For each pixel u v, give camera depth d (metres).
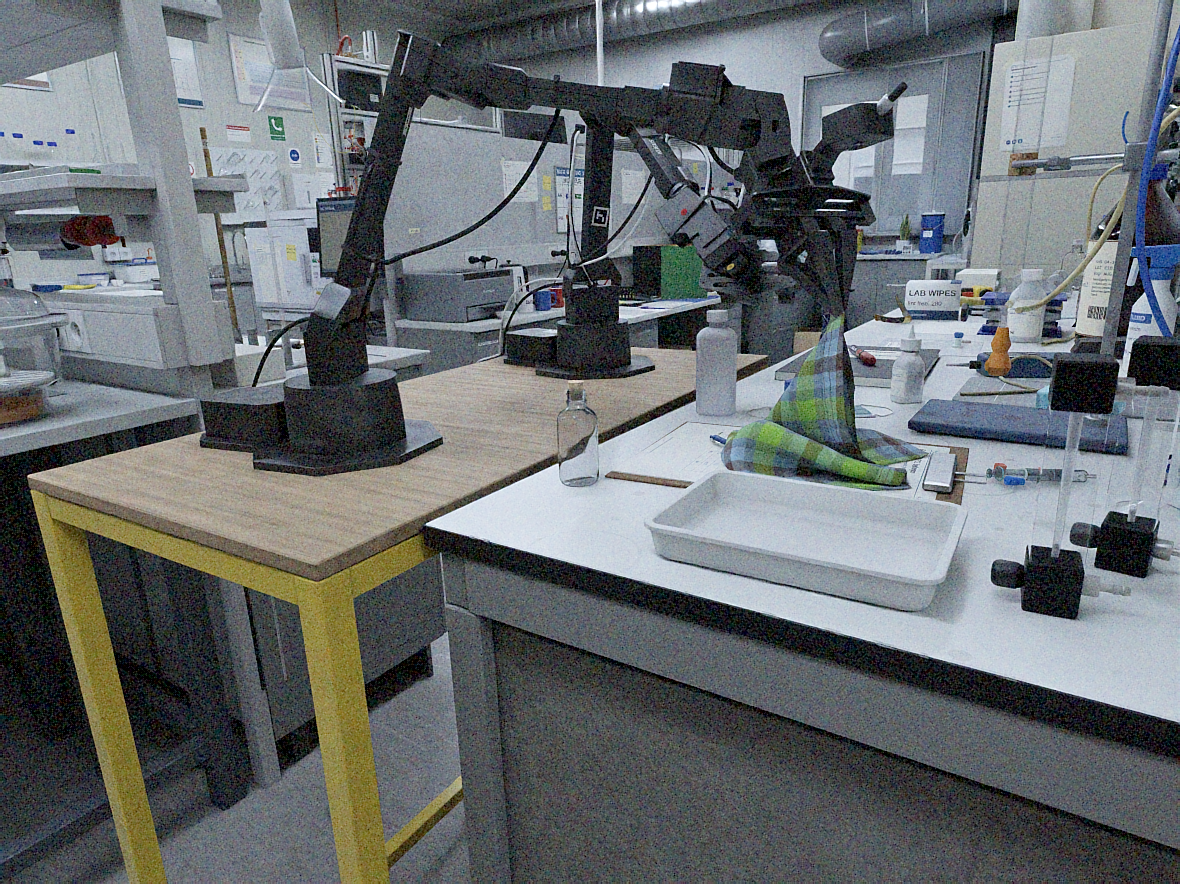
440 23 7.918
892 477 0.681
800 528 0.608
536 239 4.305
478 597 0.635
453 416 1.009
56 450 1.537
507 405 1.062
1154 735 0.377
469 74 0.709
